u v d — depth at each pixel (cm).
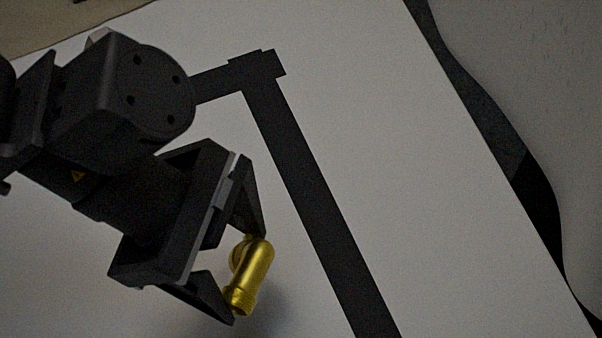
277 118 88.3
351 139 87.0
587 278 75.4
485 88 89.1
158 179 62.8
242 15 94.6
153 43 93.1
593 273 74.1
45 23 94.3
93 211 61.7
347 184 84.7
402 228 82.4
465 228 82.2
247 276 69.7
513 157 177.8
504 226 82.2
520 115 84.8
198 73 91.1
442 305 78.8
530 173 128.9
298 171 85.5
